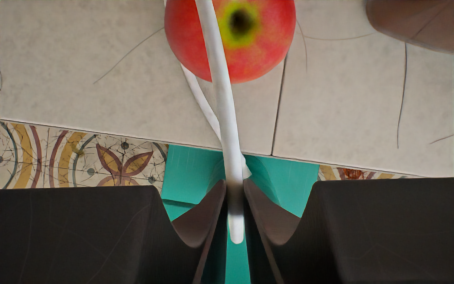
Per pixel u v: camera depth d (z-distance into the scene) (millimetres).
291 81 256
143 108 259
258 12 194
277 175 1057
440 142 258
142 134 260
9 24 255
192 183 1062
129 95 258
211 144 260
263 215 98
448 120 257
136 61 256
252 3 192
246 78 211
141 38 255
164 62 256
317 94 257
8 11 255
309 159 261
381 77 255
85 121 260
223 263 124
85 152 1072
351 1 251
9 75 258
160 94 258
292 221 93
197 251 69
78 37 256
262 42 197
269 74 256
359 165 260
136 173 1075
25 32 256
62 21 255
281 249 62
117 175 1077
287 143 260
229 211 147
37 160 1074
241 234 162
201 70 205
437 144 258
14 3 254
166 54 256
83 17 254
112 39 255
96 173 1076
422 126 257
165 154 1070
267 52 200
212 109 258
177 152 1055
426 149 259
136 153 1070
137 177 1076
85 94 259
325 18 253
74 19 255
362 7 252
